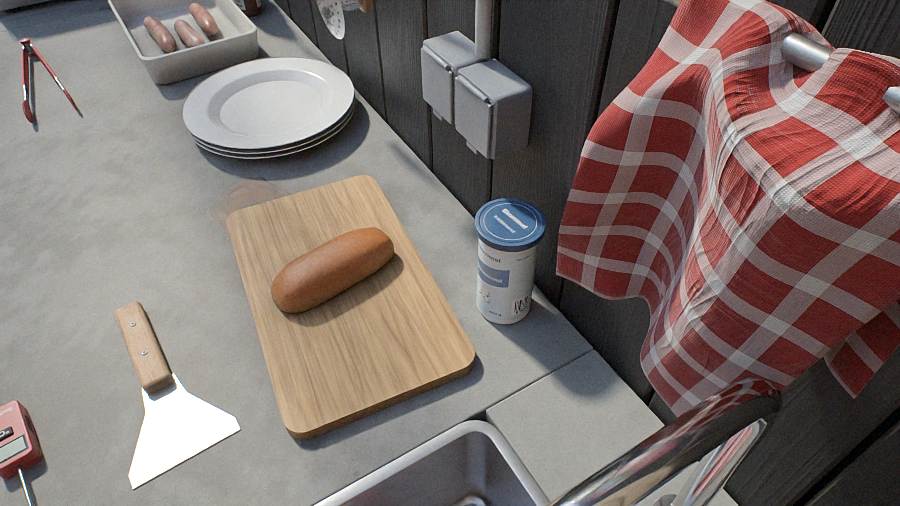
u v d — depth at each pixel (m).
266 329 0.627
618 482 0.246
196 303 0.673
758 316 0.291
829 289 0.259
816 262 0.251
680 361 0.361
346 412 0.558
